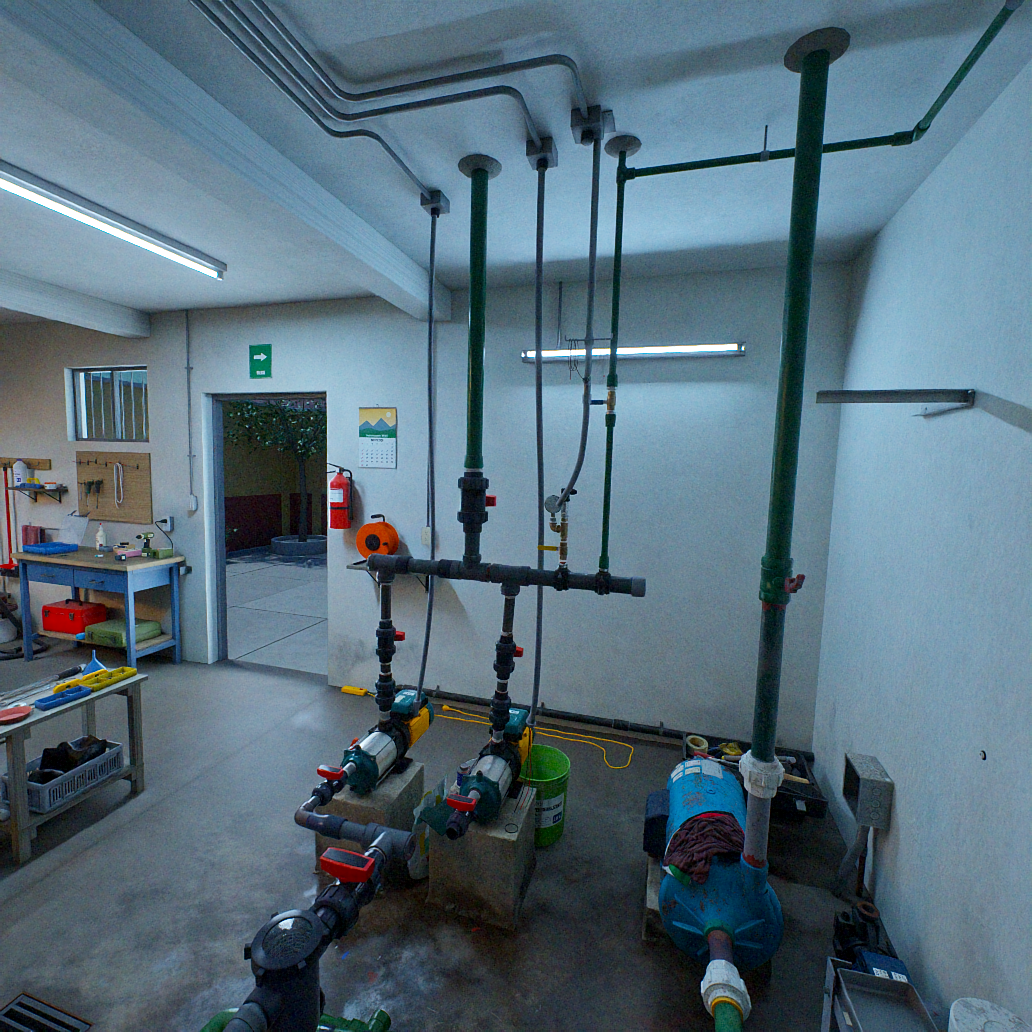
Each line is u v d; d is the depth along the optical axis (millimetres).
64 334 4231
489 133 1688
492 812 1843
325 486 10134
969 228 1571
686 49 1328
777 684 1447
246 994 1576
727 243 2453
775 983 1657
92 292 3481
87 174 2006
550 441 3138
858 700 2232
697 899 1554
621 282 2947
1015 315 1333
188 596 4071
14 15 1089
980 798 1365
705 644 2972
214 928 1793
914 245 1938
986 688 1366
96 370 4242
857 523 2360
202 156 1551
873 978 831
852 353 2556
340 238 2164
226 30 1274
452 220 2300
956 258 1636
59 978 1608
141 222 2409
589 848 2220
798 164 1336
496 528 3283
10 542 4546
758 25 1250
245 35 1324
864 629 2210
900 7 1191
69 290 3428
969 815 1408
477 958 1712
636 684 3105
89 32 1226
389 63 1403
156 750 2862
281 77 1466
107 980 1606
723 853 1680
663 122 1610
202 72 1455
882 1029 774
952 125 1586
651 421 2960
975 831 1378
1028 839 1184
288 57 1392
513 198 2095
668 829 1884
